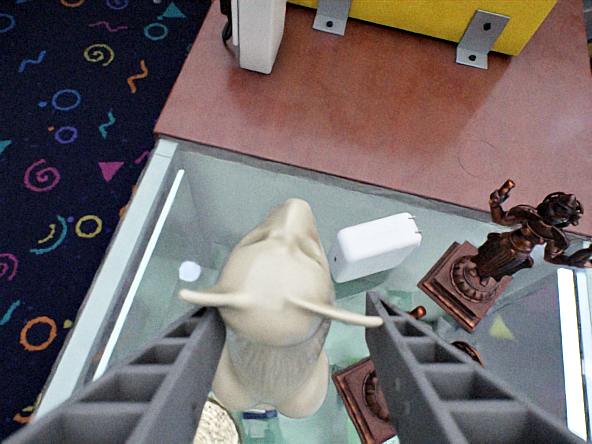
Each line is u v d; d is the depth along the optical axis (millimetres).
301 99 597
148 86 1741
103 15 1889
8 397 1207
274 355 154
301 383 181
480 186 563
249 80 603
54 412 77
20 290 1339
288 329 121
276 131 569
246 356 162
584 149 608
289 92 601
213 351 128
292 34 652
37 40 1789
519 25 621
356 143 573
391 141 581
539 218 349
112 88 1718
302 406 187
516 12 605
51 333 1292
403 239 422
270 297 120
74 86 1704
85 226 1452
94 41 1818
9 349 1262
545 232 351
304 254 128
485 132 604
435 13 632
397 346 104
